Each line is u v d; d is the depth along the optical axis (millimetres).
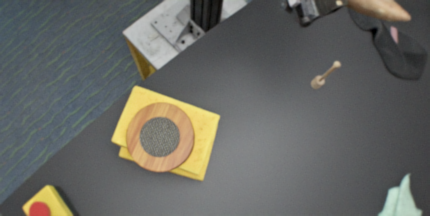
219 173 530
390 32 635
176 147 423
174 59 583
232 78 578
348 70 598
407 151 558
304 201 523
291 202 522
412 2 671
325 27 623
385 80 598
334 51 608
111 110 550
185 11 792
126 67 1341
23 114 1258
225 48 594
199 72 578
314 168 540
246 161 538
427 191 536
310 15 278
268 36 607
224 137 548
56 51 1347
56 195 461
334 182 535
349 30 625
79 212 498
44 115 1263
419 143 564
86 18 1401
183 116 433
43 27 1380
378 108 579
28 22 1385
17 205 491
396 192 529
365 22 631
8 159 1198
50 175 511
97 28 1388
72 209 482
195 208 512
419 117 580
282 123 560
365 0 327
